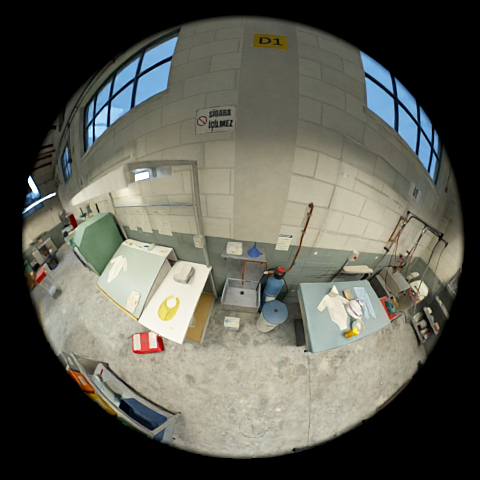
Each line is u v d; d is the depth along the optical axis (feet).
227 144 2.010
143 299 2.396
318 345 1.637
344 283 3.095
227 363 2.876
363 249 2.963
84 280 3.609
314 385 1.690
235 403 1.438
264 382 2.195
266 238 3.229
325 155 1.806
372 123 0.885
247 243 3.405
